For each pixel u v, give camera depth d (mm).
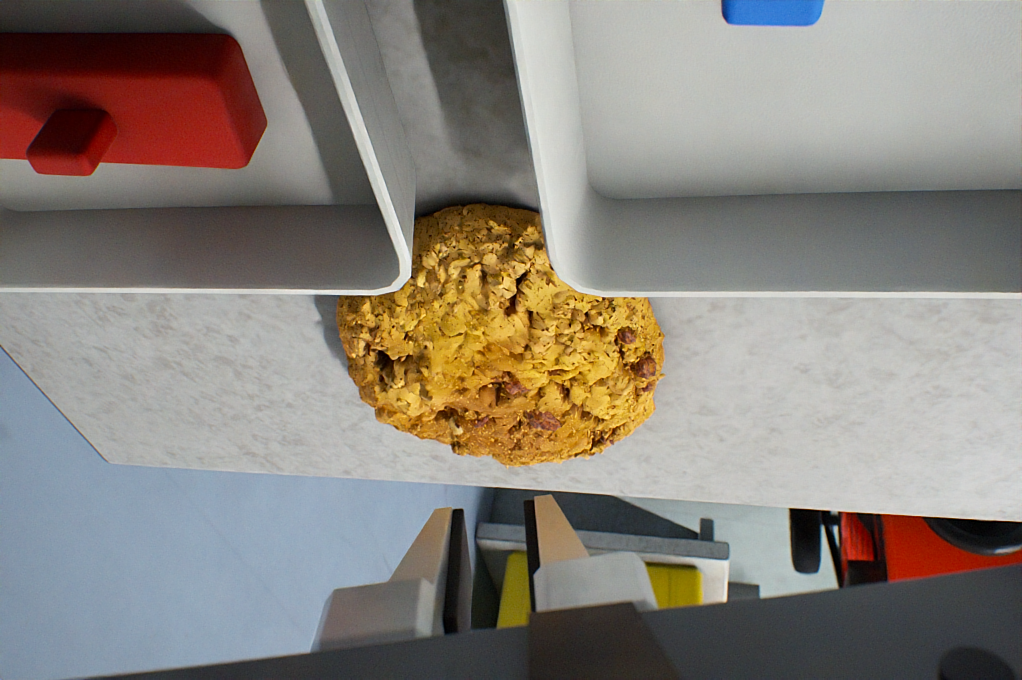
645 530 1168
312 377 253
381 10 156
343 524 740
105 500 445
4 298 250
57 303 247
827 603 79
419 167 182
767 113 153
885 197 161
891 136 152
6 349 272
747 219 165
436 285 187
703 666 73
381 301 198
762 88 149
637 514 1184
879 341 198
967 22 134
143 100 159
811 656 73
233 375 259
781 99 150
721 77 149
